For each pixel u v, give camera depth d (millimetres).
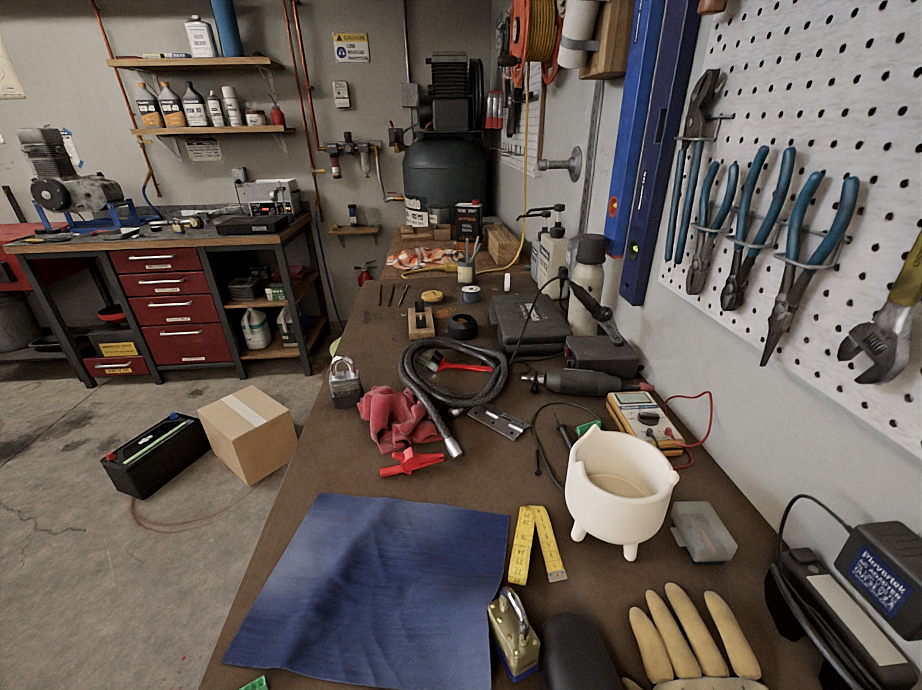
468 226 1749
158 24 2226
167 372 2674
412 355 776
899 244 325
